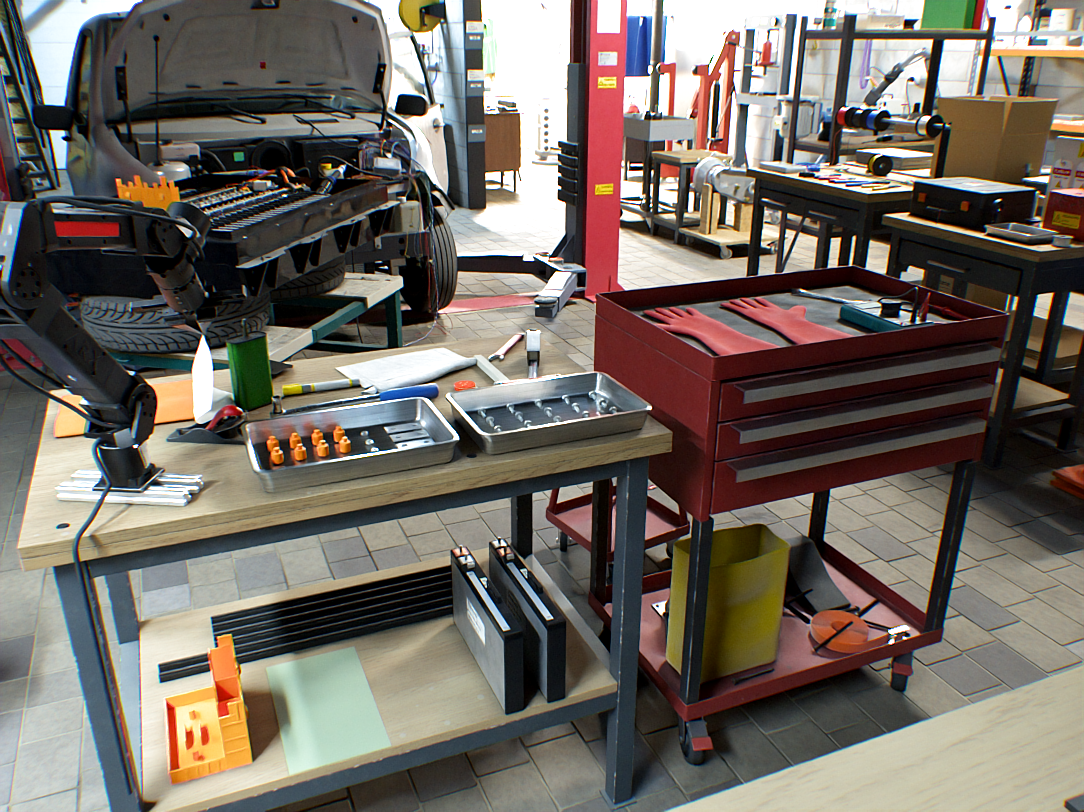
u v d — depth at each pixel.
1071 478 3.008
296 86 4.629
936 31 4.347
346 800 1.796
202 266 2.694
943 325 1.706
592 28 4.711
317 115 4.738
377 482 1.311
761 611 1.922
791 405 1.628
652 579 2.252
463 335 4.619
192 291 1.337
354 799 1.797
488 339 1.936
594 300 5.177
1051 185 3.238
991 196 3.151
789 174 3.958
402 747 1.523
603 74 4.823
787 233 7.074
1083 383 3.215
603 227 5.144
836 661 1.938
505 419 1.524
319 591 1.940
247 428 1.407
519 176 9.615
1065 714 0.498
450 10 7.726
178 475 1.285
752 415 1.601
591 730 1.978
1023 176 3.726
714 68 8.576
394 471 1.337
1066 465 3.217
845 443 1.697
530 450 1.414
